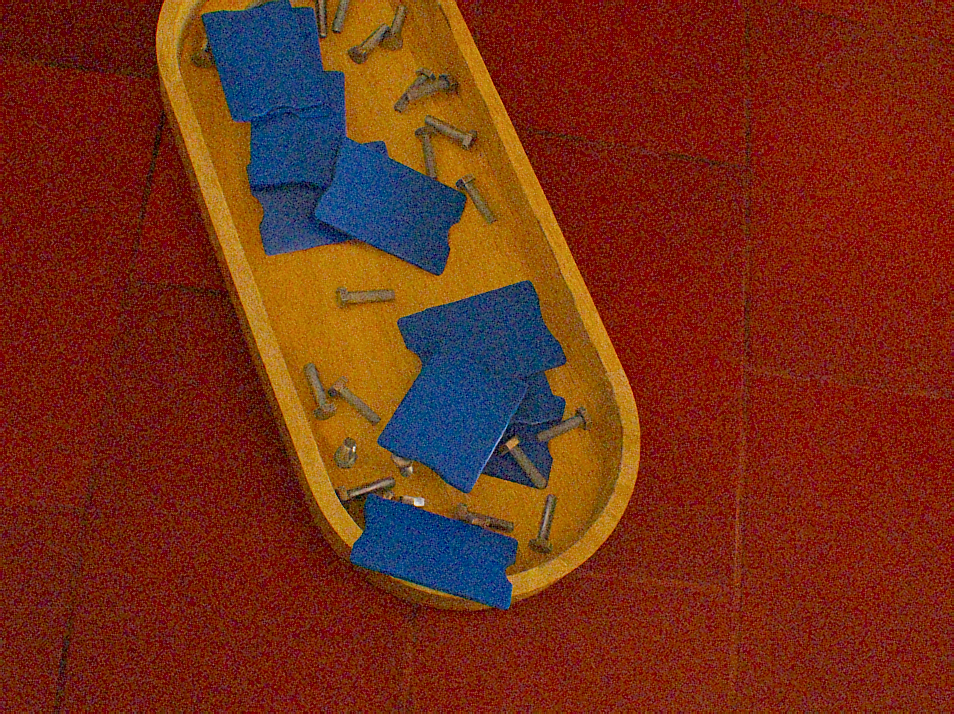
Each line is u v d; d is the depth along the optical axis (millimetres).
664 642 779
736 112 909
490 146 833
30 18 838
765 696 779
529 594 749
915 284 890
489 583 710
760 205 887
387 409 782
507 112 876
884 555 821
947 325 884
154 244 803
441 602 737
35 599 722
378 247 797
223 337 792
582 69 897
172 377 778
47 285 782
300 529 763
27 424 753
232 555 751
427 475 774
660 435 821
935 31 969
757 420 836
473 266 822
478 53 828
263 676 732
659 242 864
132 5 854
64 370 768
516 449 774
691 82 910
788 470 828
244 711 724
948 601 819
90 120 822
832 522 822
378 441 733
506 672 757
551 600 775
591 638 772
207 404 777
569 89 890
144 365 778
